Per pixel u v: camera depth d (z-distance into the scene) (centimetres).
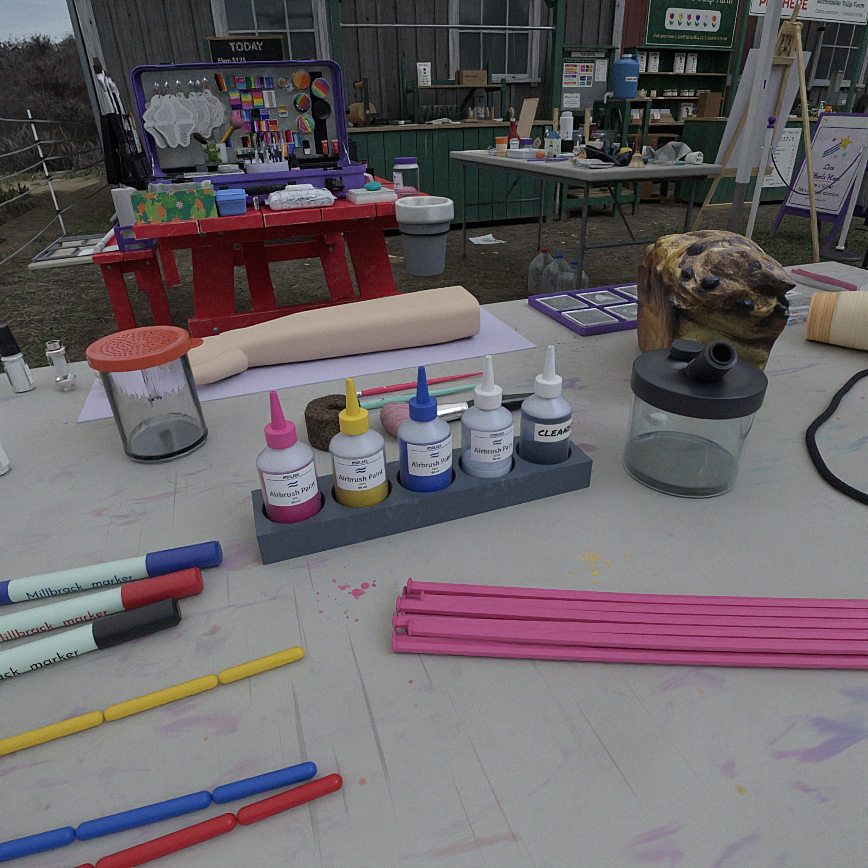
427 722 27.0
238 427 53.2
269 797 23.5
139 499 43.6
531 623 30.3
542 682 28.7
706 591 33.7
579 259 285.4
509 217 540.6
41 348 287.6
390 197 181.6
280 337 63.2
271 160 187.0
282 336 63.2
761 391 37.9
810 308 65.5
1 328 58.3
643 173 262.4
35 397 60.6
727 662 28.6
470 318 68.2
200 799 23.4
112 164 161.4
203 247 197.6
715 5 728.6
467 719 27.1
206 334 208.0
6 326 58.8
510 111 509.7
